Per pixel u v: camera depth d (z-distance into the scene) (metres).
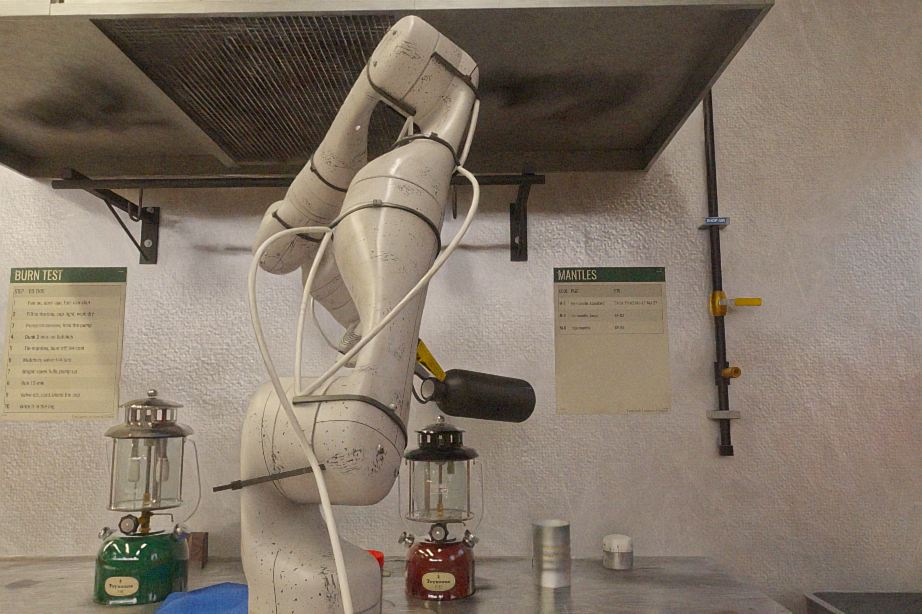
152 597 1.176
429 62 0.689
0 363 1.602
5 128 1.482
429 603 1.167
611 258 1.603
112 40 1.065
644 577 1.331
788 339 1.568
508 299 1.595
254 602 0.459
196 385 1.585
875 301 1.575
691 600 1.179
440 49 0.696
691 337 1.574
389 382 0.489
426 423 1.561
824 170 1.619
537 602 1.171
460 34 1.105
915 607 1.361
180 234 1.634
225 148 1.550
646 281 1.592
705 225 1.576
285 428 0.462
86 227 1.642
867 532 1.508
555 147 1.605
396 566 1.425
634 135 1.534
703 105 1.617
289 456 0.459
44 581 1.317
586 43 1.135
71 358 1.598
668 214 1.614
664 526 1.519
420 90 0.698
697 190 1.620
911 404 1.542
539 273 1.602
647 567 1.409
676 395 1.557
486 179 1.285
